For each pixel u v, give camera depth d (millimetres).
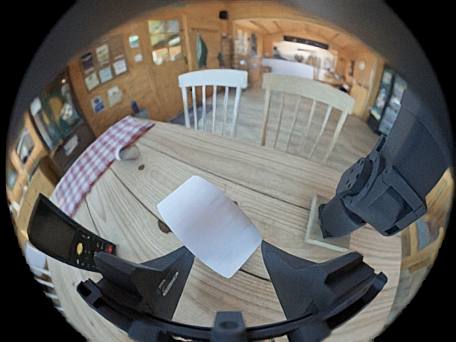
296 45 4945
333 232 123
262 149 295
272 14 1531
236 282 124
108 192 224
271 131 1676
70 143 563
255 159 274
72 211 165
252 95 2779
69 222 64
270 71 4951
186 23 1309
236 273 133
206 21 1601
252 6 1504
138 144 348
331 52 3907
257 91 3031
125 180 250
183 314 87
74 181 227
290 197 207
